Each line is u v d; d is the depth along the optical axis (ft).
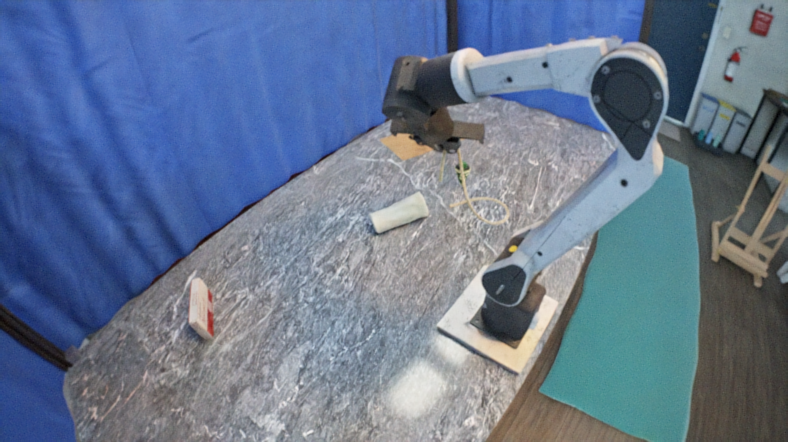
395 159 2.918
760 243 3.751
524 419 3.250
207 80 1.838
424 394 1.439
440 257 2.064
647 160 0.690
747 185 6.149
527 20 3.001
